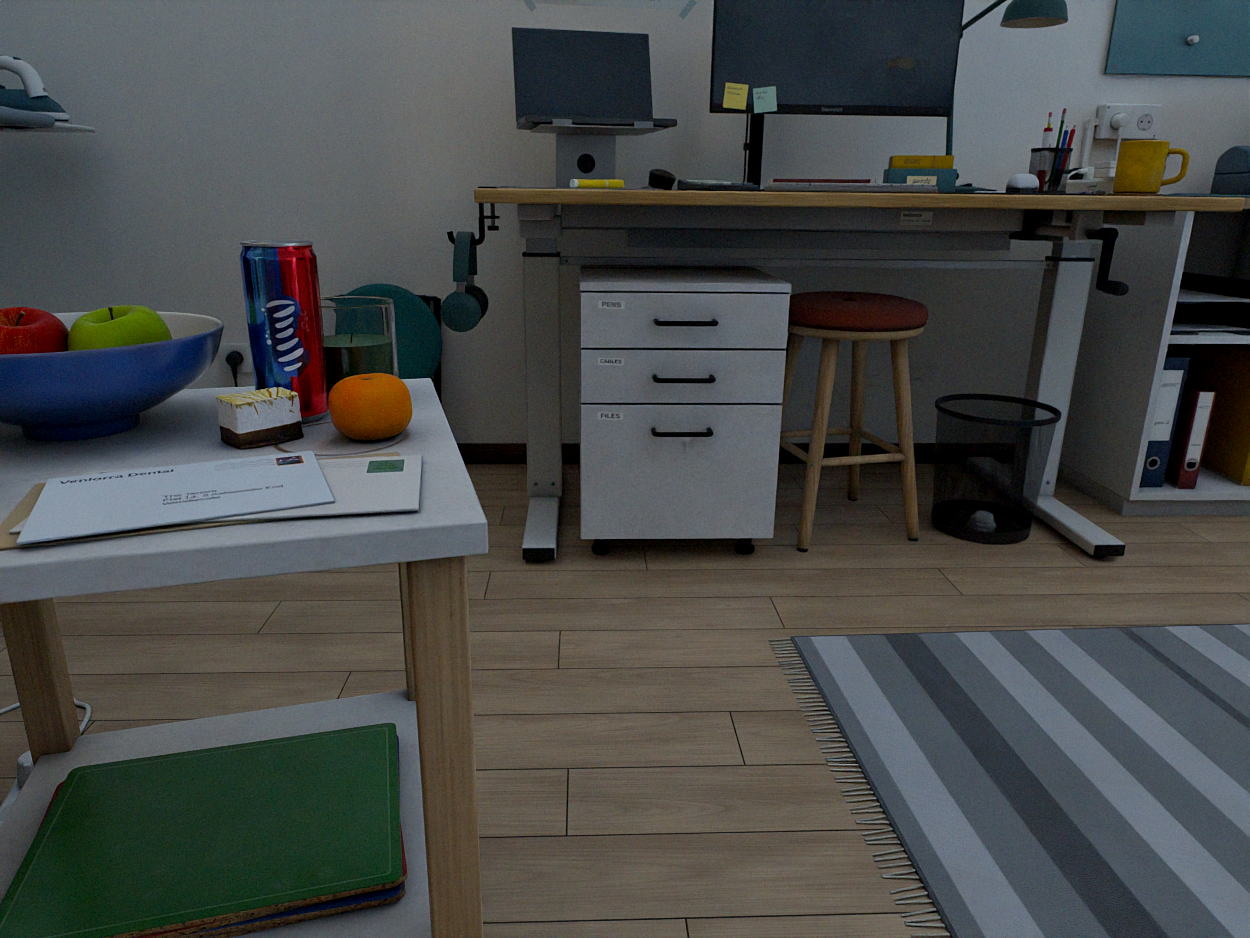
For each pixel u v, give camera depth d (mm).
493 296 2278
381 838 704
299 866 674
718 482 1717
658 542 1879
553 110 1945
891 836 1018
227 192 2173
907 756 1160
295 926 648
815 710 1272
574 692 1310
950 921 896
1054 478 2068
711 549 1845
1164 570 1768
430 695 539
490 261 2251
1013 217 1871
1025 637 1478
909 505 1881
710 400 1666
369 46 2088
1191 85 2193
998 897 928
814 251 2278
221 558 466
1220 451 2161
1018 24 1874
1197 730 1225
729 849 999
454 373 2335
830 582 1694
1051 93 2185
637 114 1982
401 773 820
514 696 1298
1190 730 1224
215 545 464
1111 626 1533
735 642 1462
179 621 1511
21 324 657
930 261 1919
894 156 1824
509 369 2338
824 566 1767
